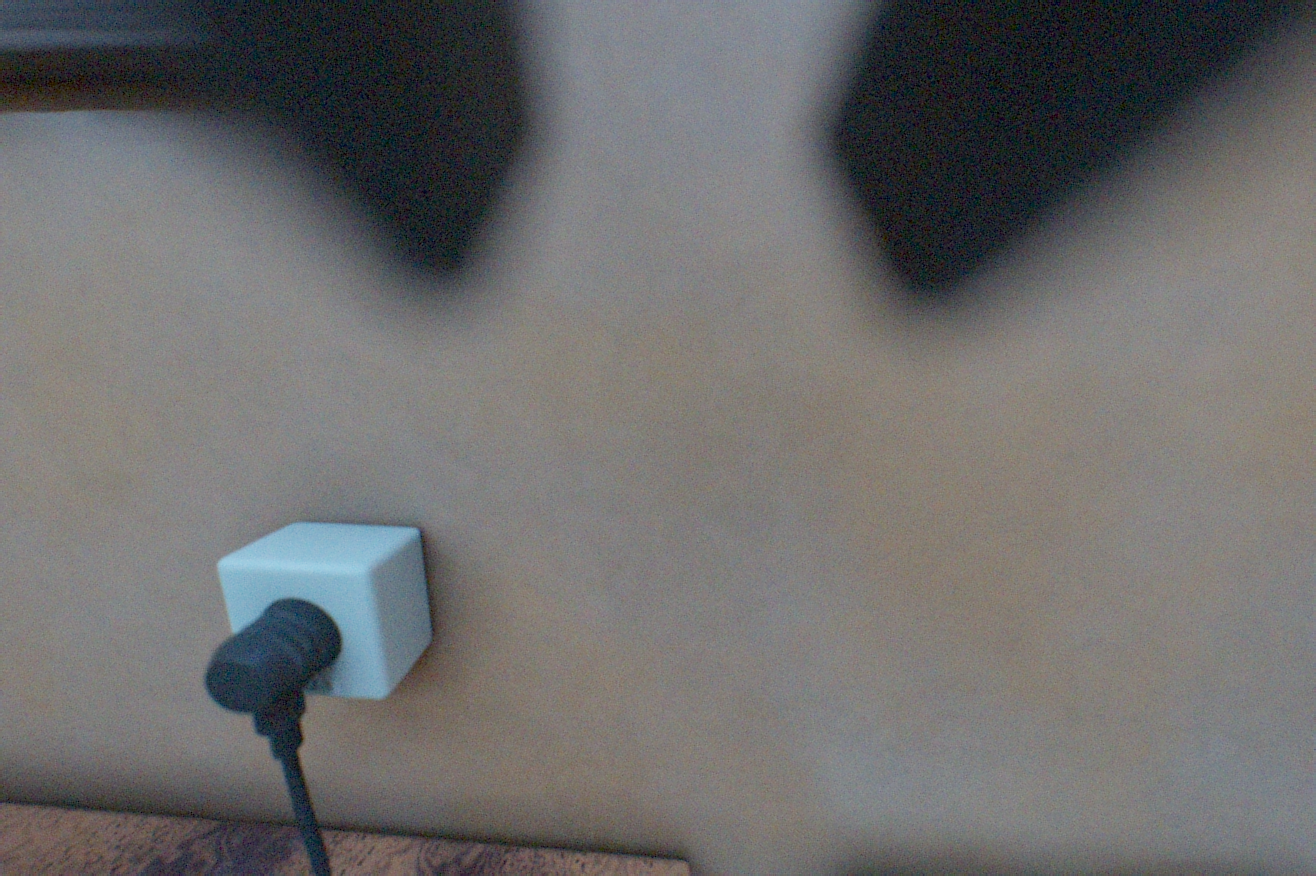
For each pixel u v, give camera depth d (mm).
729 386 186
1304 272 164
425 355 191
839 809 238
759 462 193
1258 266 164
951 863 242
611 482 200
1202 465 183
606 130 166
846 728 225
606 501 202
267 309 190
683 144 166
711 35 157
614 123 165
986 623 206
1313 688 204
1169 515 189
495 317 185
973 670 212
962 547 198
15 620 240
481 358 190
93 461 213
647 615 216
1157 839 230
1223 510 187
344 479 208
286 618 167
